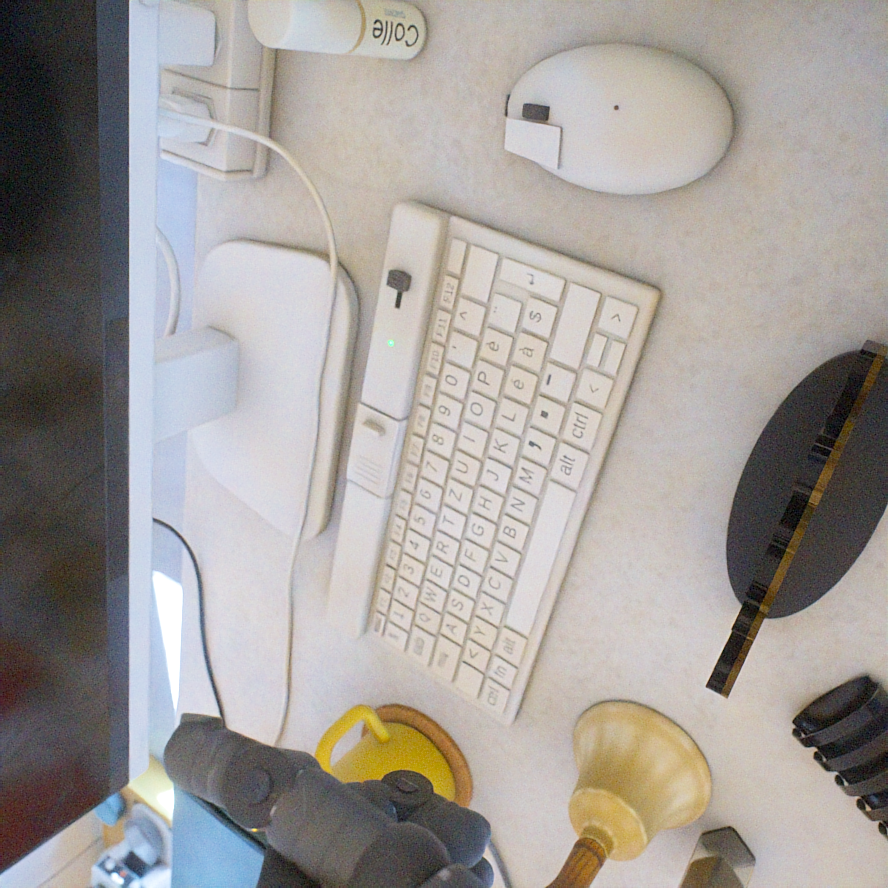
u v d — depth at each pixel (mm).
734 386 369
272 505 553
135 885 2370
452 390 442
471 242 409
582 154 340
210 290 519
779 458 362
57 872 2635
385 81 418
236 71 429
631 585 432
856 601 370
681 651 428
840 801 405
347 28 348
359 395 495
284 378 508
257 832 707
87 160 342
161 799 2484
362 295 470
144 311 400
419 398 456
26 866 2493
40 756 470
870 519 349
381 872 130
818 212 329
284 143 466
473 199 411
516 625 469
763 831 436
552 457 423
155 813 2424
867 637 372
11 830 476
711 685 308
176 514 2126
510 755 522
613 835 413
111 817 2545
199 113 435
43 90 316
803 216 332
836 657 383
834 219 326
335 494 534
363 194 447
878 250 321
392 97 418
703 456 388
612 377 390
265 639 627
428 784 176
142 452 438
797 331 347
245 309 508
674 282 369
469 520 467
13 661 424
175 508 2120
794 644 393
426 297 426
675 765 435
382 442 470
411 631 522
